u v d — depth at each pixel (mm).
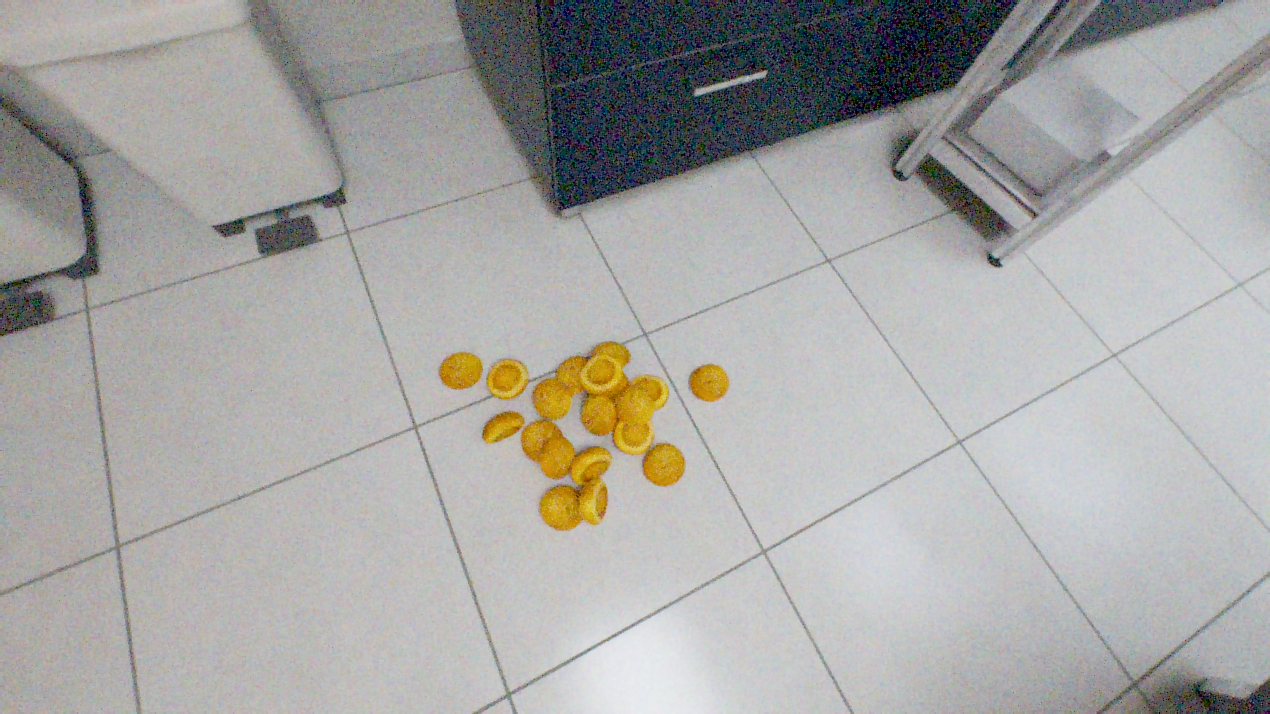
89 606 749
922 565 886
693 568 849
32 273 885
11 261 851
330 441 874
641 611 816
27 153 867
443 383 918
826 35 893
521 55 794
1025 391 1044
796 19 829
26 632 730
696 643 806
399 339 959
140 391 876
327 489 843
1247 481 1011
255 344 928
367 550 813
